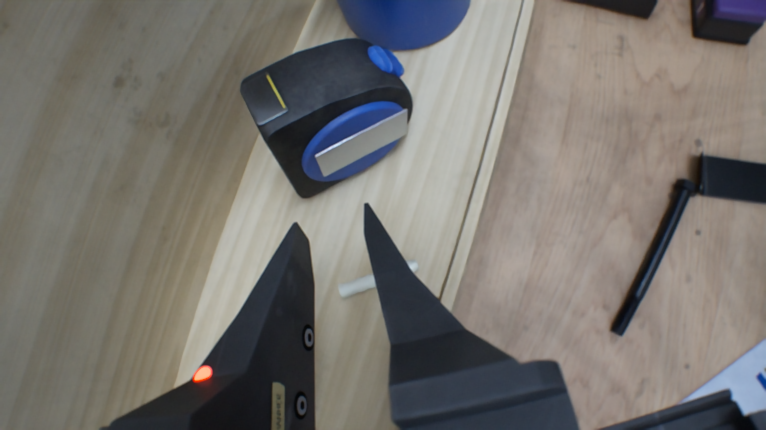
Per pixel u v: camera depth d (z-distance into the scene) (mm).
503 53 225
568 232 473
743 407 386
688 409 72
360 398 202
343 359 208
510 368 65
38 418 142
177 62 172
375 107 174
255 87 162
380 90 170
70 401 156
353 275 217
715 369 402
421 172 221
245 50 213
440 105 226
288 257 125
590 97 500
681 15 495
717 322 413
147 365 201
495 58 226
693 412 72
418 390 67
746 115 451
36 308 134
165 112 174
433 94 229
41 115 120
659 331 427
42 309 137
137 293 185
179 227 203
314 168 191
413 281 103
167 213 193
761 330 399
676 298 430
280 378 109
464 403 63
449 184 216
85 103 135
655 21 501
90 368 164
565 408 63
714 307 417
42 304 136
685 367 411
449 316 91
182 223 205
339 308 214
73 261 146
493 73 224
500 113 206
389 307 99
